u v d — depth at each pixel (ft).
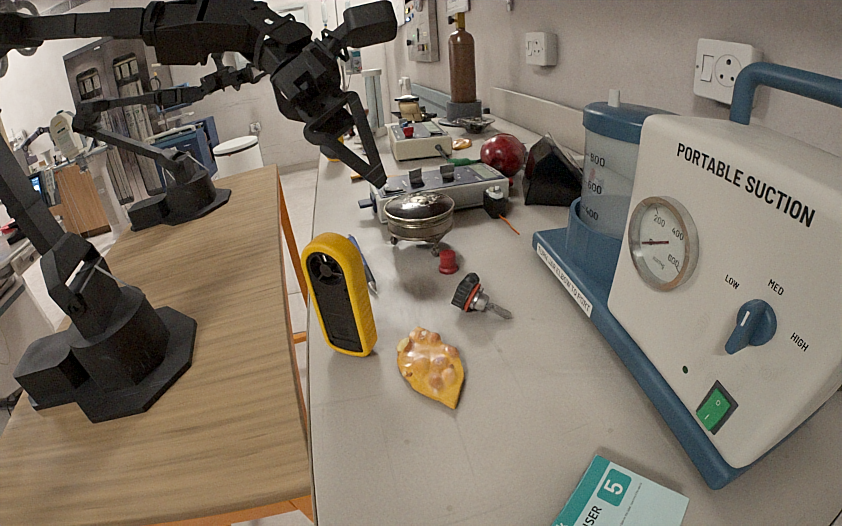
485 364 0.967
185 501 0.760
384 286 1.300
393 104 11.350
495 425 0.800
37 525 0.550
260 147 11.413
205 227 2.355
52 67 7.369
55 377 0.964
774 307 0.410
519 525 0.584
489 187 1.761
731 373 0.505
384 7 0.905
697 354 0.598
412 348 1.002
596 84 2.228
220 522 0.814
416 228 1.346
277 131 11.477
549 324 1.078
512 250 1.451
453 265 1.331
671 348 0.679
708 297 0.561
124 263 2.003
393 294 1.257
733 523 0.470
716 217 0.519
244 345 1.335
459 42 3.085
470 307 1.120
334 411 0.856
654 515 0.486
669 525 0.461
